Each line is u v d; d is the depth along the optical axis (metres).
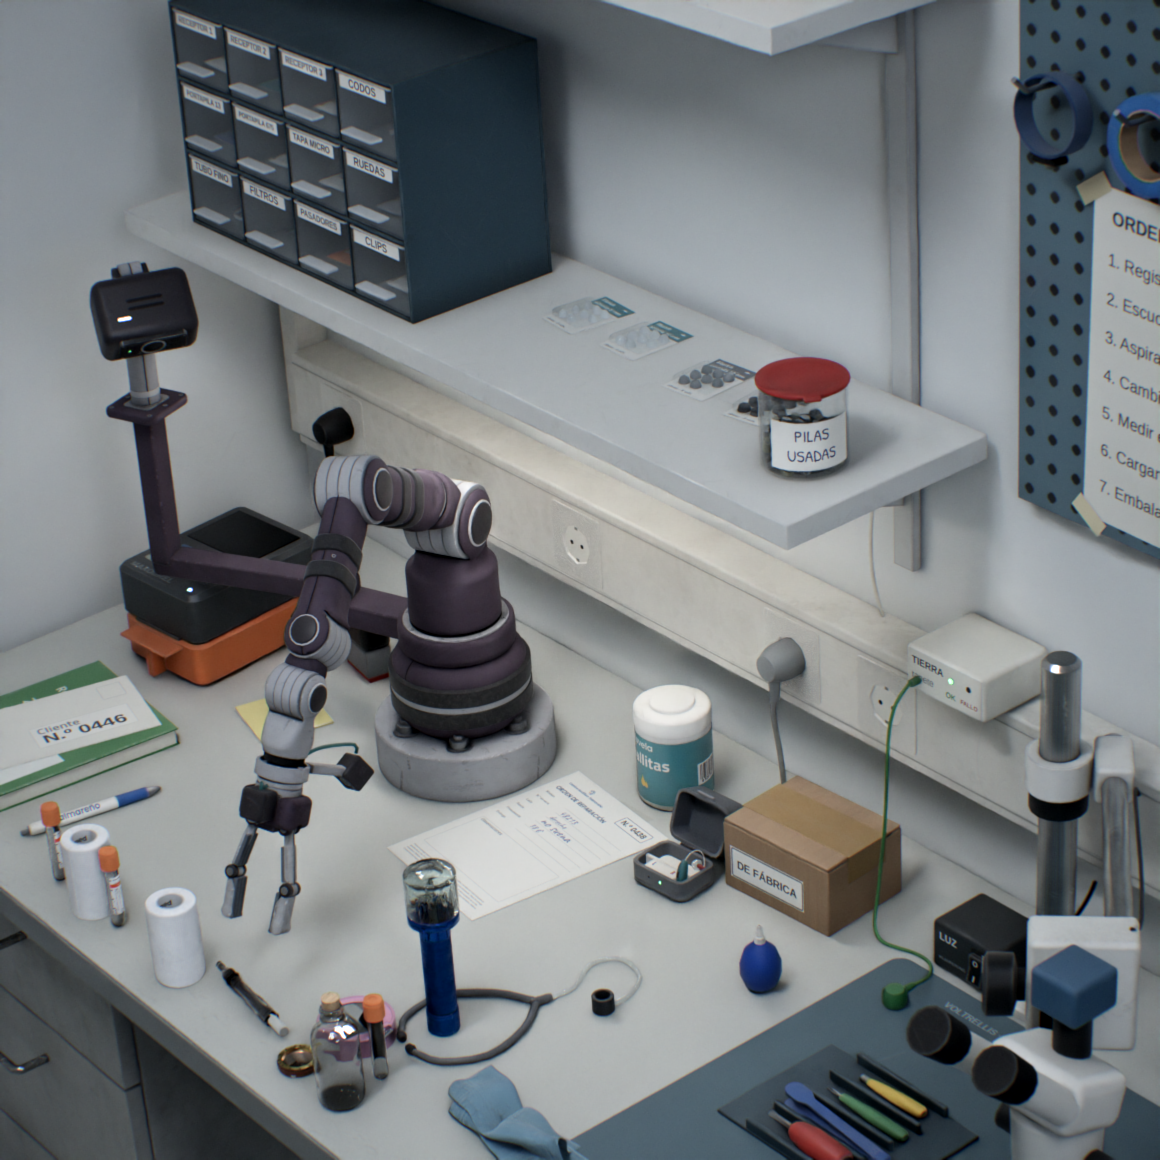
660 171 2.805
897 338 2.611
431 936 2.585
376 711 3.106
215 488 3.415
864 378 2.681
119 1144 2.966
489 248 2.852
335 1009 2.518
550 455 3.074
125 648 3.248
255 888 2.845
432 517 2.826
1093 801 2.553
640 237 2.862
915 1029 2.127
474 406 3.178
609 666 3.148
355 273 2.880
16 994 3.041
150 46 3.168
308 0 2.942
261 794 2.631
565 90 2.874
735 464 2.543
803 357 2.535
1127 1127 2.464
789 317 2.733
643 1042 2.609
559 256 2.943
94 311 2.926
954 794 2.780
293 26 2.877
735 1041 2.602
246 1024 2.664
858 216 2.614
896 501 2.671
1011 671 2.582
